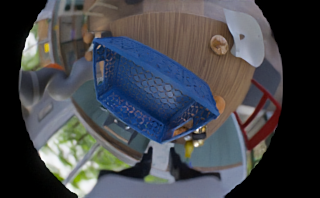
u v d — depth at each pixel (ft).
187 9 0.969
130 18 0.652
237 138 1.119
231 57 0.451
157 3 1.094
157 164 0.897
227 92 0.602
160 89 0.909
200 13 0.907
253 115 0.639
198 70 0.665
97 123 1.937
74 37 3.081
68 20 2.214
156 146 1.217
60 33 2.144
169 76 0.393
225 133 1.483
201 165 0.925
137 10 2.427
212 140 1.442
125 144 1.538
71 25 2.690
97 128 1.779
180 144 1.551
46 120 1.049
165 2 1.031
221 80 0.592
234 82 0.522
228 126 1.664
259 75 1.206
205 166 0.864
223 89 0.615
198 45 0.561
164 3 1.052
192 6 0.889
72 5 1.011
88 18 3.298
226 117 0.714
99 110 2.420
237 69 0.457
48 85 0.528
